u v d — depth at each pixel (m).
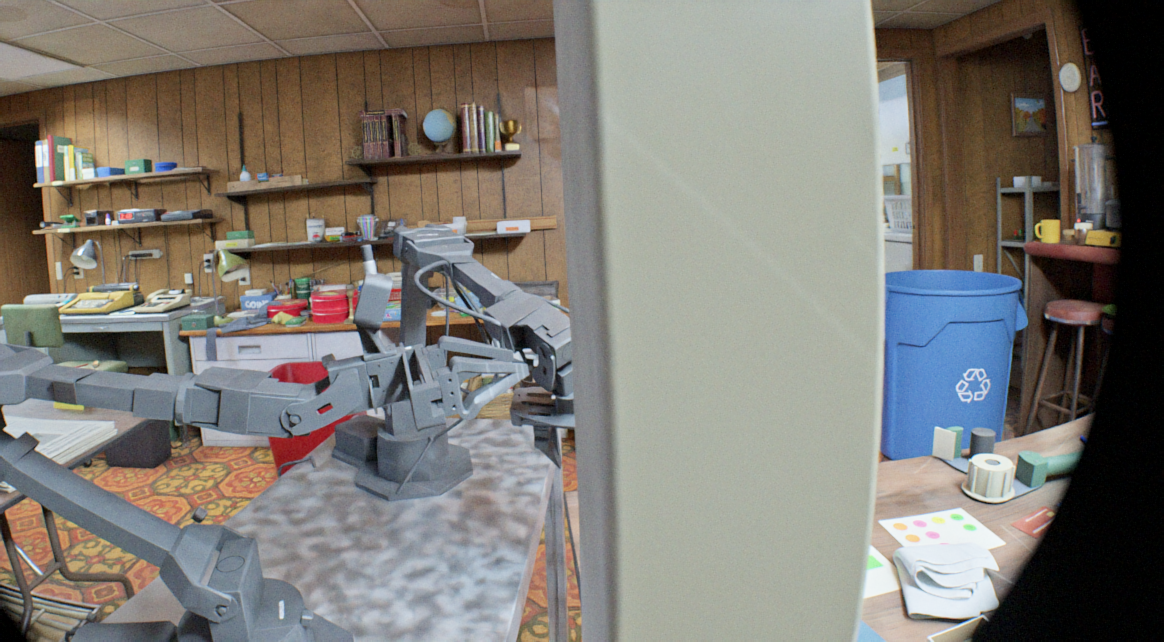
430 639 0.550
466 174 3.275
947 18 2.934
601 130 0.088
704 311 0.089
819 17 0.086
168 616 0.573
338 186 3.300
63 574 1.123
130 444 2.504
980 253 3.209
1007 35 2.554
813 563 0.091
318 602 0.612
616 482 0.091
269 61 3.271
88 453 1.024
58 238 3.372
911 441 2.066
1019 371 2.928
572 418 0.652
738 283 0.089
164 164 3.134
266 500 0.860
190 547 0.459
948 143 3.133
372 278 0.482
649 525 0.091
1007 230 3.195
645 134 0.088
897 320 2.096
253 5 2.418
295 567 0.681
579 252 0.109
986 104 3.156
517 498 0.843
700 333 0.089
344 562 0.693
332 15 2.643
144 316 2.714
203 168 3.111
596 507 0.103
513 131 3.026
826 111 0.087
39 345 2.420
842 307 0.088
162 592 0.617
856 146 0.087
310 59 3.264
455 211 3.289
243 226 3.330
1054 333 1.962
